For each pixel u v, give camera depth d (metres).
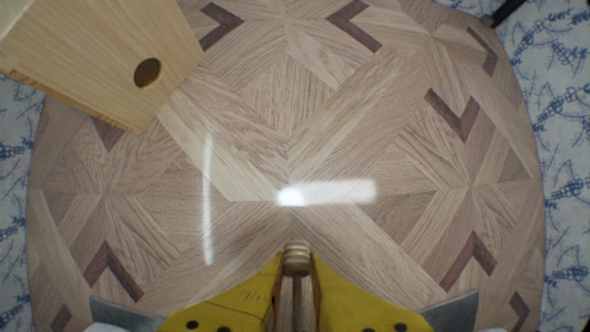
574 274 0.247
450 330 0.316
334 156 0.402
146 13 0.235
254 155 0.401
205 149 0.402
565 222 0.303
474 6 0.468
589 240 0.228
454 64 0.456
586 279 0.213
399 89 0.432
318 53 0.445
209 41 0.451
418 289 0.352
